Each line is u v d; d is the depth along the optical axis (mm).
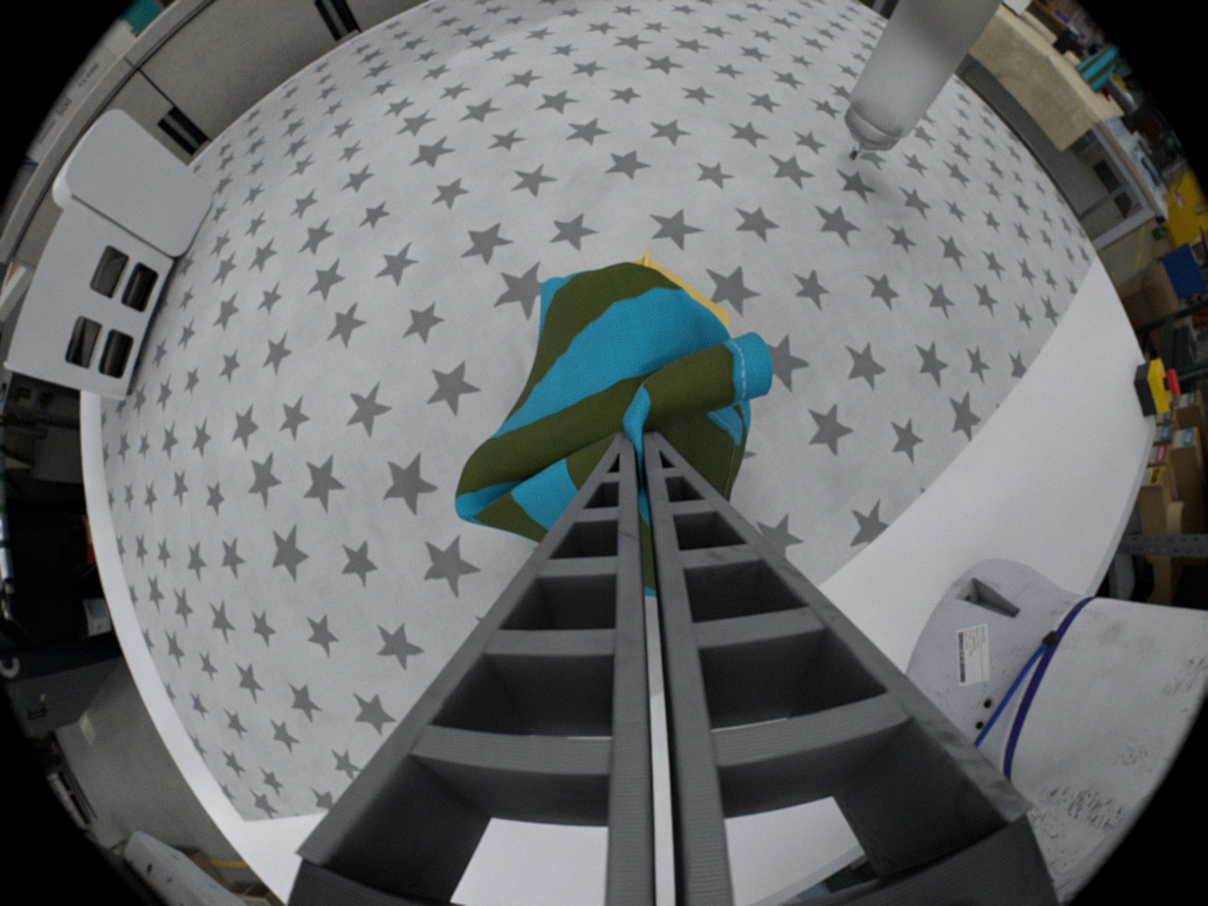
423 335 280
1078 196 1181
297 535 262
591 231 288
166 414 280
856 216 289
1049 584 181
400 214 296
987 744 146
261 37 269
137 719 862
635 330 120
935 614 241
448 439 269
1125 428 259
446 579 258
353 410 274
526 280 283
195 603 254
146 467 273
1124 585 434
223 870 732
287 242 298
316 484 267
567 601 54
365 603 256
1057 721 98
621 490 72
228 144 338
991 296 280
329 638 252
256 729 238
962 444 262
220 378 282
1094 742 65
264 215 306
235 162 328
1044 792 76
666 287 121
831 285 280
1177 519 314
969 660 189
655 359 120
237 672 246
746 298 279
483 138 306
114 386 249
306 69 355
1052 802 66
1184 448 319
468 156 303
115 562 259
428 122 312
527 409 161
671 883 219
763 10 346
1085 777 57
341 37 384
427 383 275
